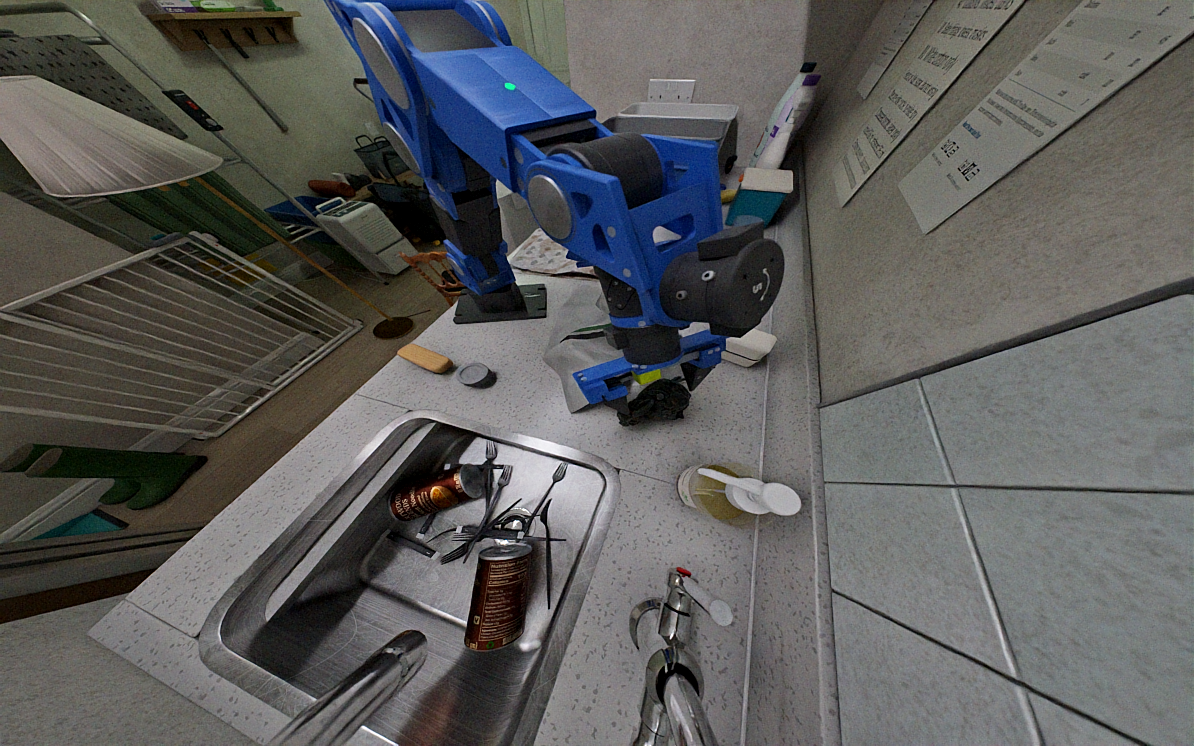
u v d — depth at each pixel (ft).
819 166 1.962
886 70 1.490
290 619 0.971
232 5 4.360
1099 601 0.319
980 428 0.487
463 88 0.432
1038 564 0.371
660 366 0.735
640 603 0.837
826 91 2.437
